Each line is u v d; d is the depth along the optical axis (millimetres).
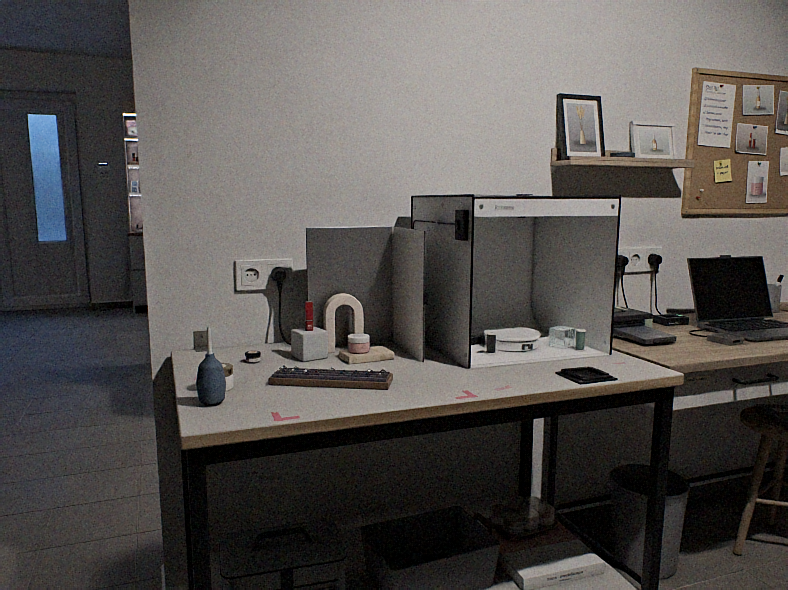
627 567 1779
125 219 6470
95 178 6314
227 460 1121
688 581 1929
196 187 1619
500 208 1440
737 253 2315
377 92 1747
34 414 3381
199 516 1114
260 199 1680
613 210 1545
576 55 1949
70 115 6306
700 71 2107
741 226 2301
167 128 1573
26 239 6359
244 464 1779
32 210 6332
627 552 1952
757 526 2253
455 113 1838
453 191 1875
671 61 2078
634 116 2061
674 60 2082
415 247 1547
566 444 2174
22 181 6268
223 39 1587
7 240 6291
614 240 1569
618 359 1574
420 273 1521
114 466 2734
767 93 2230
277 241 1714
